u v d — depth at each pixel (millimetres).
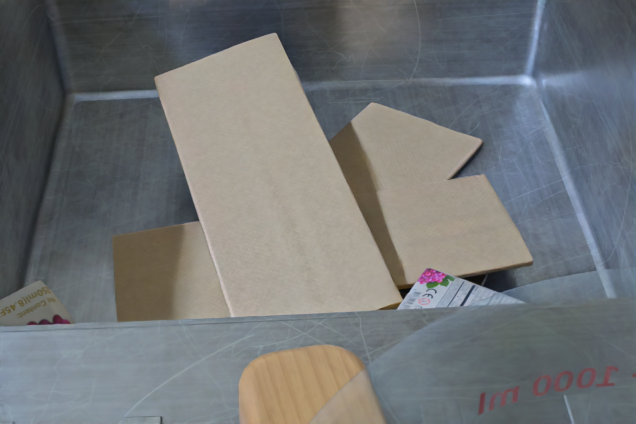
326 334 326
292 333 327
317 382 265
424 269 565
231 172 605
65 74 721
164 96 657
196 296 559
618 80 561
